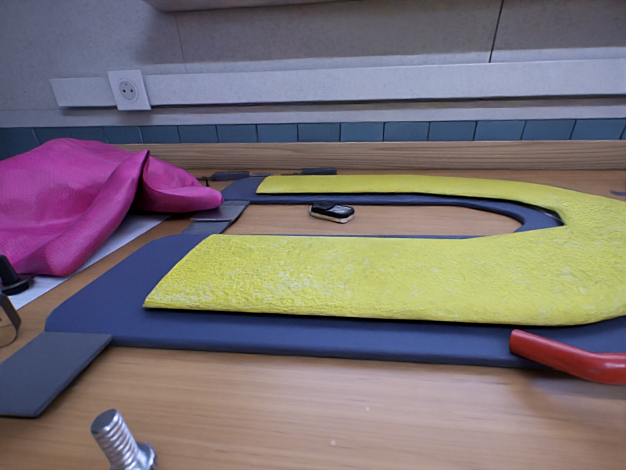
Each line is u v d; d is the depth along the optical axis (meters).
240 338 0.152
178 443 0.111
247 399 0.128
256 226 0.321
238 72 0.567
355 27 0.532
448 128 0.589
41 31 0.592
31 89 0.648
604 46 0.505
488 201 0.365
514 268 0.191
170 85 0.591
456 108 0.569
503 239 0.237
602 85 0.513
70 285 0.217
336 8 0.522
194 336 0.154
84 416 0.122
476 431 0.114
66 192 0.330
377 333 0.154
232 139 0.647
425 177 0.450
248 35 0.556
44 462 0.106
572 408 0.121
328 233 0.299
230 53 0.573
